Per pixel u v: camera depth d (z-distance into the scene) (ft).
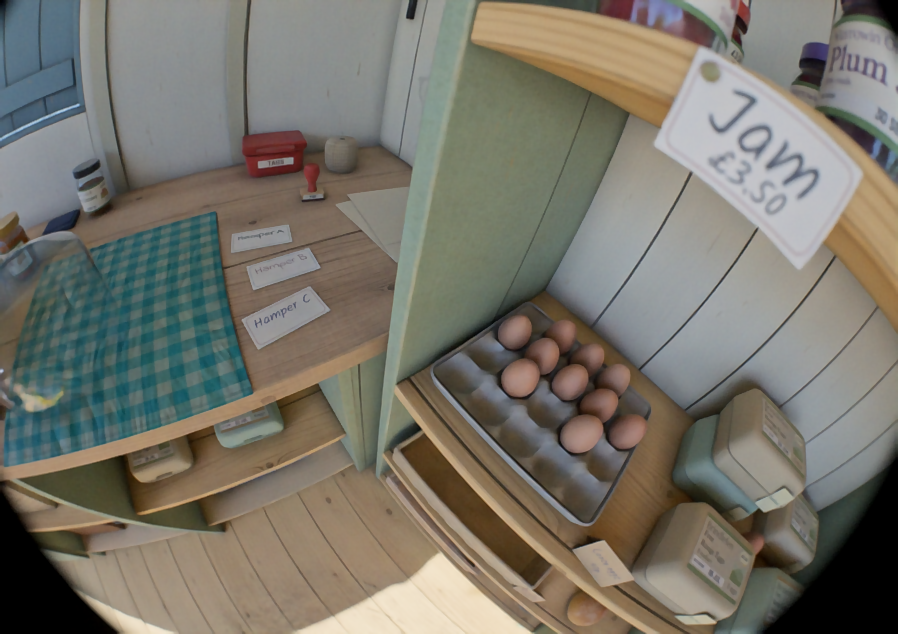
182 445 1.125
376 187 1.896
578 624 0.626
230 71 1.397
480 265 0.844
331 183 1.827
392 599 1.469
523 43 0.310
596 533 0.574
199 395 0.611
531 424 0.875
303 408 1.803
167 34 0.954
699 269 0.909
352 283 1.164
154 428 0.465
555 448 0.804
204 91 1.365
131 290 0.771
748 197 0.168
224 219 1.297
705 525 0.382
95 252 0.812
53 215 0.816
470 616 1.366
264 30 1.389
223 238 1.183
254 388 0.707
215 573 1.083
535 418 0.935
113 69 0.801
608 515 0.626
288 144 1.685
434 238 0.621
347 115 2.235
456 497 1.473
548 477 0.745
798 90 0.254
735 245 0.765
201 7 1.002
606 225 1.222
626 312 1.226
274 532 1.772
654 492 0.677
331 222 1.476
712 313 0.880
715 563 0.252
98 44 0.617
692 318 0.960
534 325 1.323
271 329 0.884
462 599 1.546
